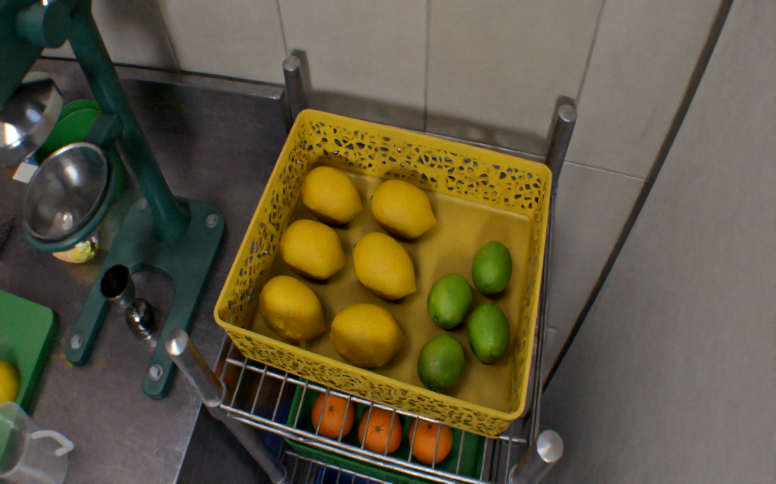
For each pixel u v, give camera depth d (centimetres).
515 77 63.2
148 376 61.4
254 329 60.1
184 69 77.1
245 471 79.1
